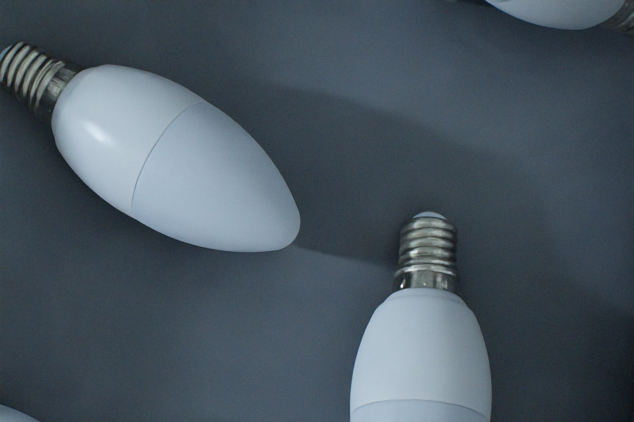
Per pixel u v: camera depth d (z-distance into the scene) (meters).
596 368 0.523
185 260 0.527
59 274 0.526
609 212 0.529
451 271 0.507
